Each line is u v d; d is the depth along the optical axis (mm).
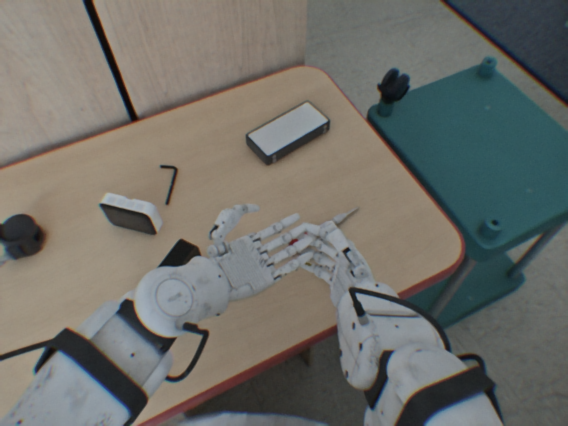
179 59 928
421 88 1112
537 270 1414
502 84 1116
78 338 428
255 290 616
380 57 1970
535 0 2177
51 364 418
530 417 1188
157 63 912
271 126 876
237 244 624
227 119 926
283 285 727
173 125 919
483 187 949
